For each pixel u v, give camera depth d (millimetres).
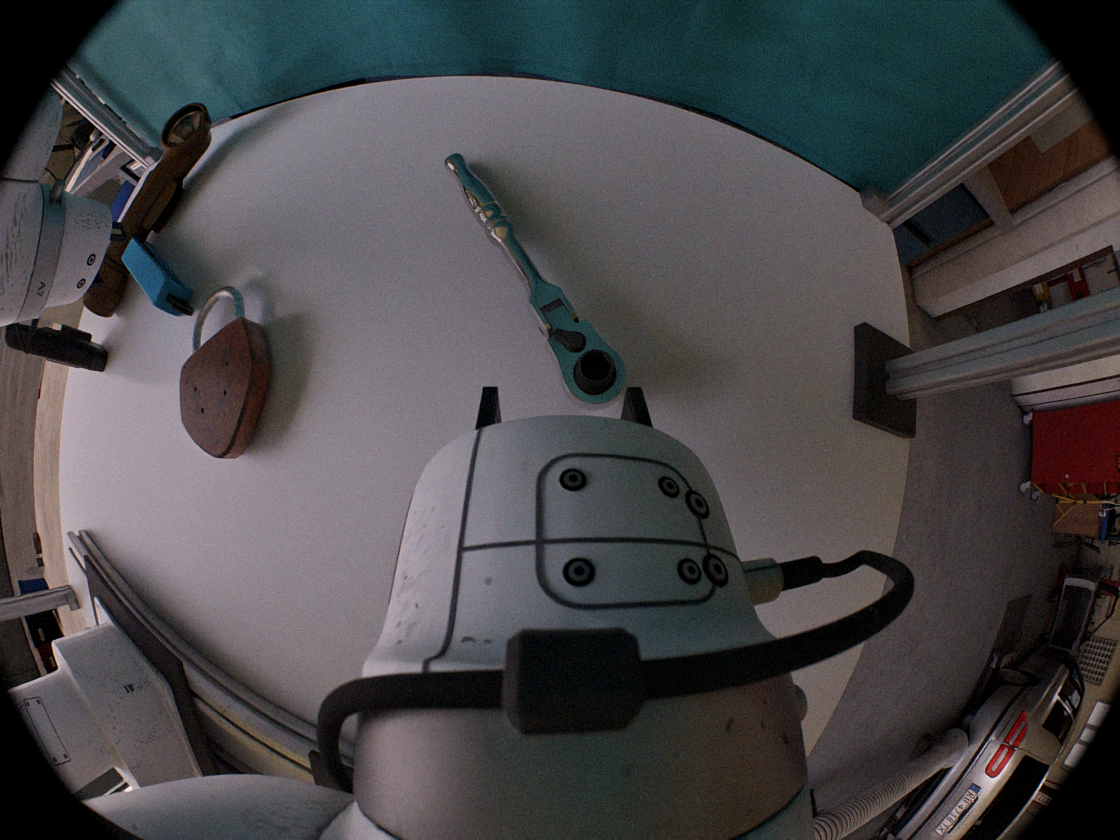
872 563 64
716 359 169
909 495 1069
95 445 139
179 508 146
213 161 166
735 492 164
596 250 171
